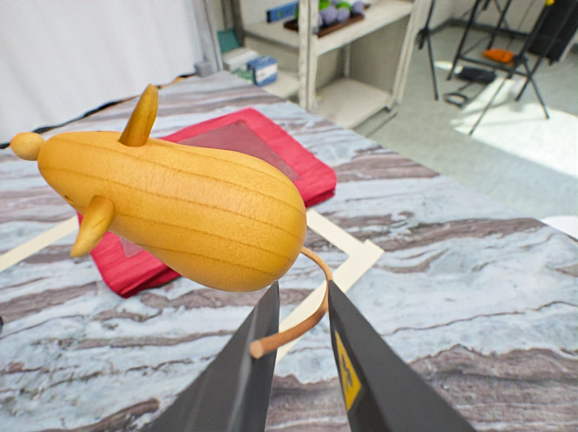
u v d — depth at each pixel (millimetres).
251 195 110
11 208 427
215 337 301
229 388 65
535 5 2659
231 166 113
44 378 280
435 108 2091
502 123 1950
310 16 1118
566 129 1889
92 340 302
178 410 60
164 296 332
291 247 120
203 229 105
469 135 1871
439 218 396
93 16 530
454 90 2254
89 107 603
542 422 249
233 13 1365
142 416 258
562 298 319
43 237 391
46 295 336
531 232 378
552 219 849
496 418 251
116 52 576
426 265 350
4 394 272
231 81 675
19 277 352
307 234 384
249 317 88
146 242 111
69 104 566
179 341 299
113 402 266
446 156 1740
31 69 502
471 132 1856
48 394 271
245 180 111
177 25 636
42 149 102
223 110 593
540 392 263
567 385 266
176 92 647
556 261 349
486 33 3004
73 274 353
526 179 1596
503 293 325
